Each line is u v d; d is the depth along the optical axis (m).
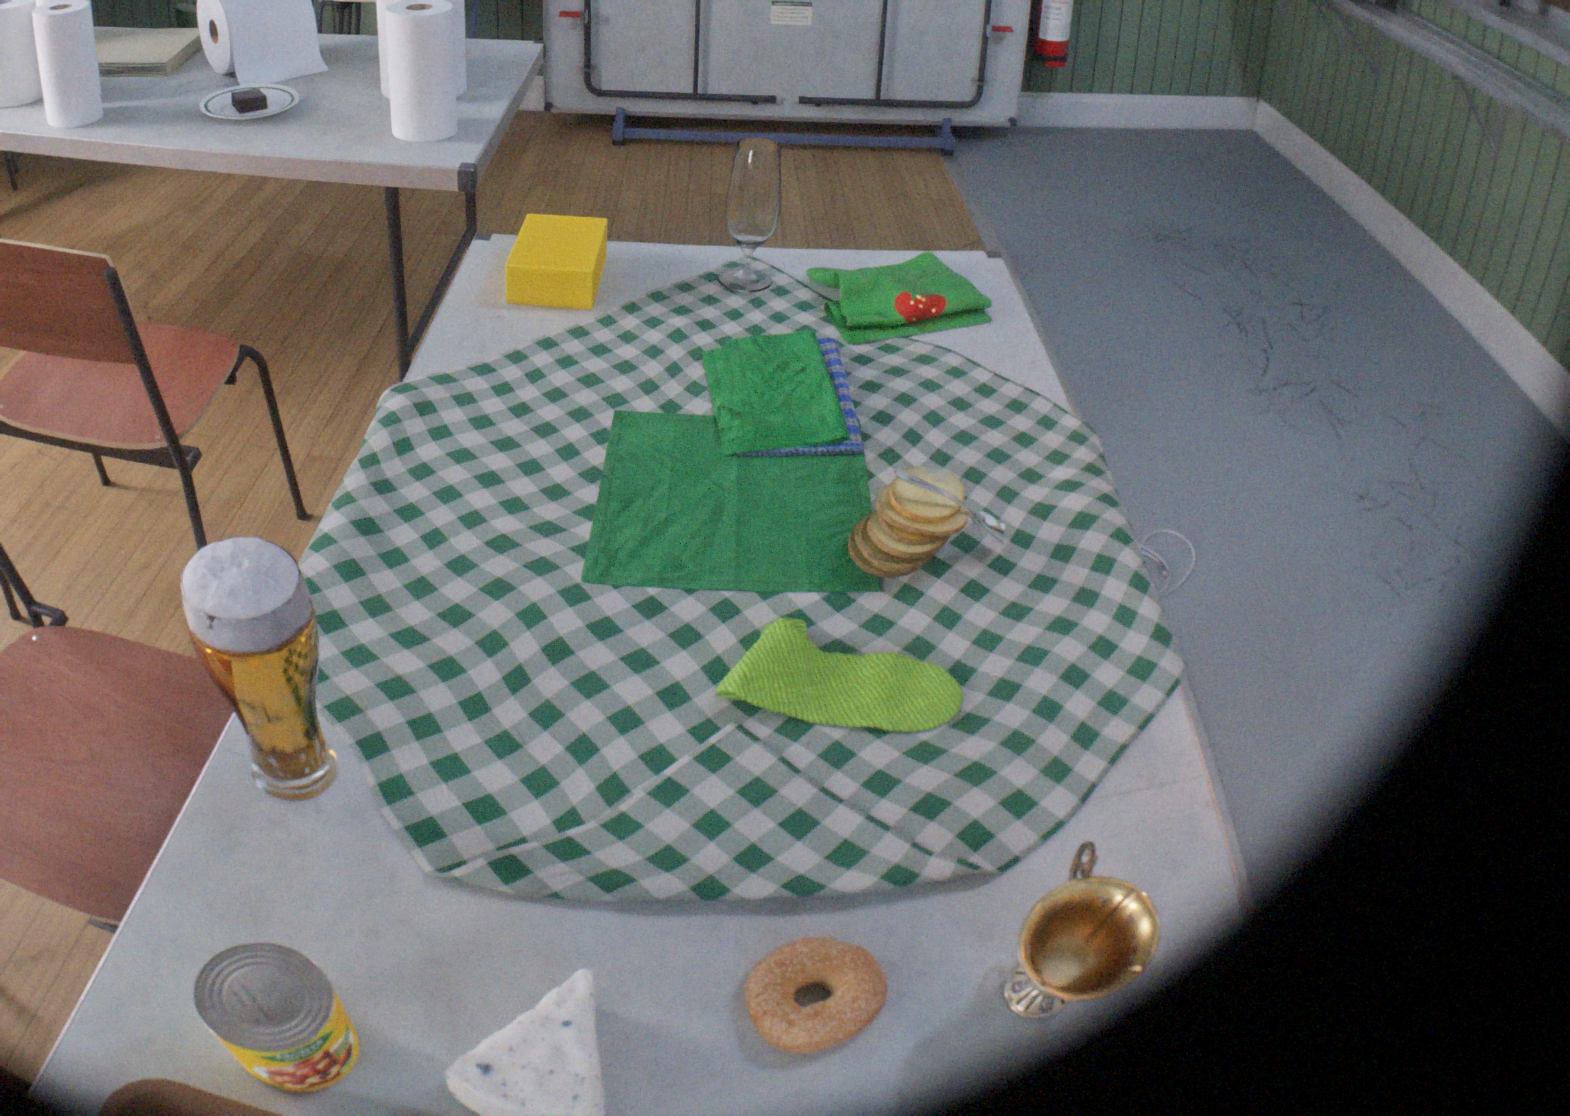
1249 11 3.452
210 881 0.490
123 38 2.394
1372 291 2.223
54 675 0.952
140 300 2.705
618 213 3.230
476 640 0.736
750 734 0.618
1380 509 1.408
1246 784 0.939
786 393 1.028
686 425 1.013
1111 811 0.470
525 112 4.145
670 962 0.433
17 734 0.853
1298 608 1.255
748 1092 0.325
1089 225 2.915
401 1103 0.331
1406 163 2.374
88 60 1.901
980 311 1.176
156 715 0.918
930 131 3.780
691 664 0.698
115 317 1.271
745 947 0.437
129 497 1.901
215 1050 0.355
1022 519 0.804
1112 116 3.686
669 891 0.478
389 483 0.935
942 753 0.569
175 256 2.967
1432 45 1.955
